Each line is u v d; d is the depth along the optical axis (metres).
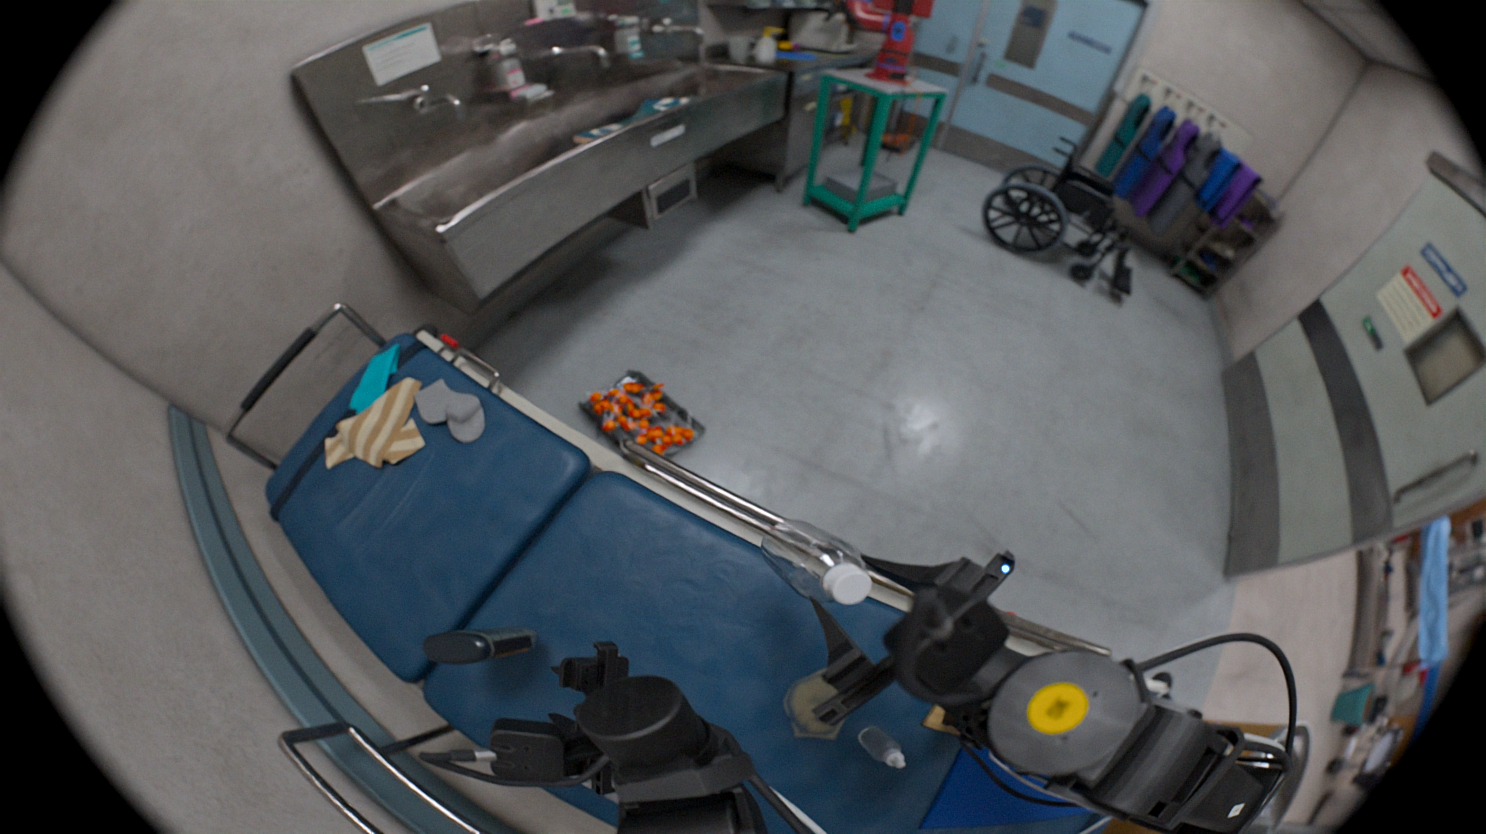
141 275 0.313
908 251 2.089
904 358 1.697
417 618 0.464
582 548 0.553
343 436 0.598
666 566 0.546
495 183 1.209
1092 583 1.166
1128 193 1.892
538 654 0.461
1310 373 0.962
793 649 0.485
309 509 0.534
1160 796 0.050
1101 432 1.520
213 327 0.599
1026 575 1.207
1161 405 1.607
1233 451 1.434
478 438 0.639
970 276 2.009
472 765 0.412
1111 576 1.172
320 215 0.779
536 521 0.576
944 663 0.140
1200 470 1.400
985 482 1.405
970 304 1.892
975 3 1.631
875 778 0.366
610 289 1.873
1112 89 1.608
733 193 2.343
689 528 0.577
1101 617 1.086
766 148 2.106
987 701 0.150
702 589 0.530
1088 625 1.076
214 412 0.672
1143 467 1.423
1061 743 0.083
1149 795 0.054
